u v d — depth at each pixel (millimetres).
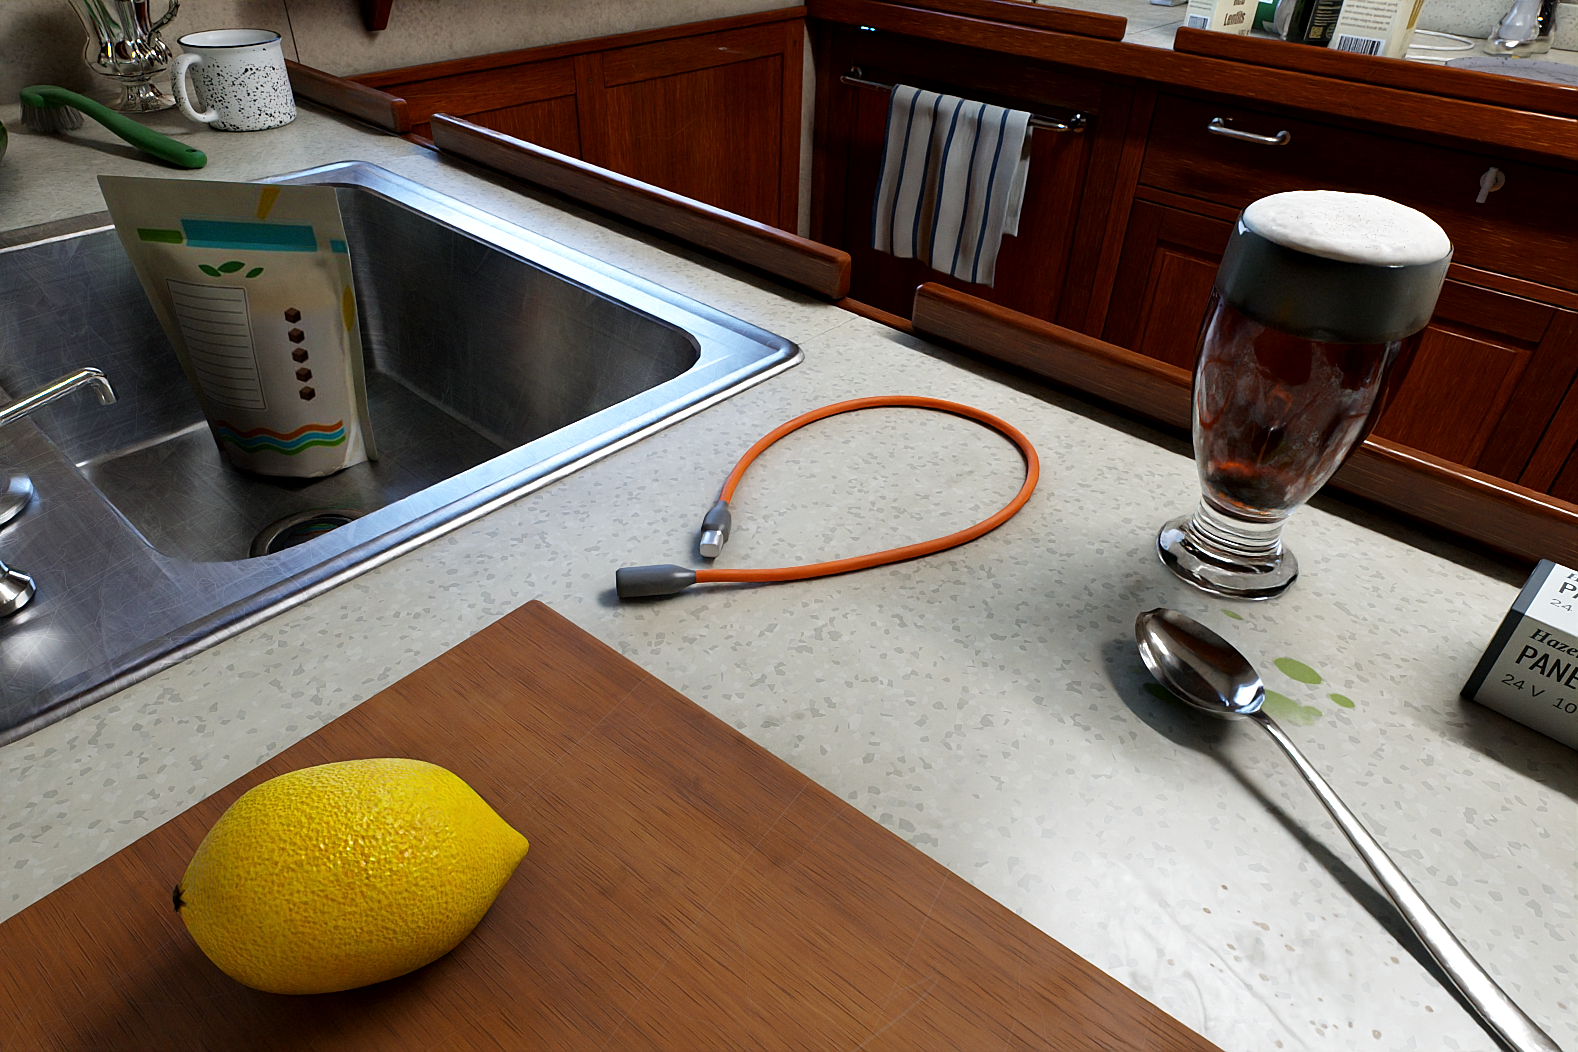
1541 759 370
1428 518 480
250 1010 262
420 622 415
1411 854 335
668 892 293
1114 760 364
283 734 364
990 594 439
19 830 328
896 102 1745
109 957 273
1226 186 1496
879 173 1831
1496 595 448
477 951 277
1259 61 1360
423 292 851
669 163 1733
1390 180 1351
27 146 928
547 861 301
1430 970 301
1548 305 1291
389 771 262
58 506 469
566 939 280
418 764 271
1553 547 449
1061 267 1745
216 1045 254
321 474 800
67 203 808
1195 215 1545
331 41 1254
